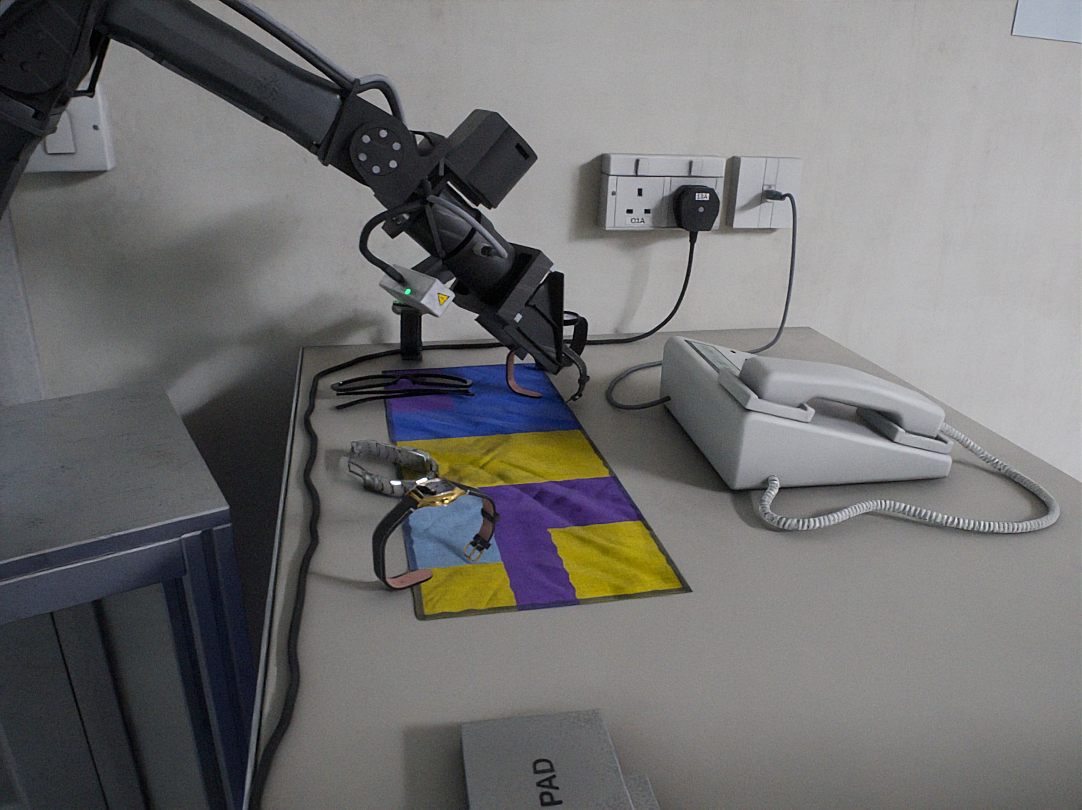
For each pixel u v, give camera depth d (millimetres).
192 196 845
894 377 902
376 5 815
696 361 713
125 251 850
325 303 924
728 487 642
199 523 613
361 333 948
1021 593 515
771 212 987
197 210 852
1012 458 710
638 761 379
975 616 491
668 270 1009
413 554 536
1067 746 390
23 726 1049
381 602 488
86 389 896
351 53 828
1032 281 1152
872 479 645
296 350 938
